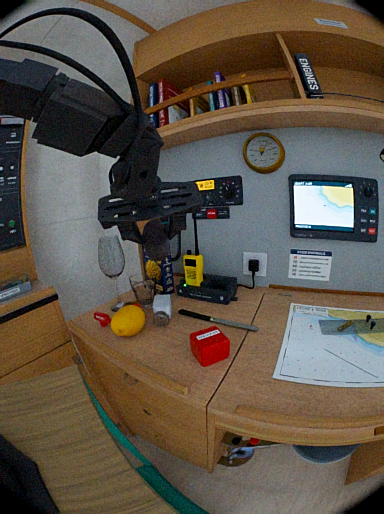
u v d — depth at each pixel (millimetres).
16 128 375
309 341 332
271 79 356
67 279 918
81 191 953
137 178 178
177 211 252
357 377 194
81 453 109
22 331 343
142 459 386
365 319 336
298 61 297
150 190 201
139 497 65
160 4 241
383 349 218
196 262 598
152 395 350
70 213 910
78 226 965
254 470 412
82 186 953
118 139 129
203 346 309
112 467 102
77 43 361
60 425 143
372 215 382
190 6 267
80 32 292
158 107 560
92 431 150
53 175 781
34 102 70
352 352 256
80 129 93
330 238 477
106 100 106
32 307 371
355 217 418
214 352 314
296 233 532
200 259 604
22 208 482
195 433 323
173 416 339
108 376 462
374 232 386
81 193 955
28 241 517
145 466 407
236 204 614
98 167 1028
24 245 538
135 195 198
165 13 307
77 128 91
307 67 293
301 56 282
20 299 343
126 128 121
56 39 262
